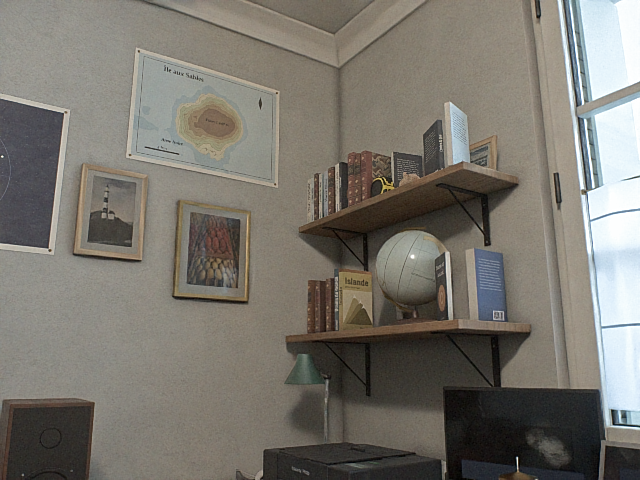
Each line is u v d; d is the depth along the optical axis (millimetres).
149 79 1860
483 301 1417
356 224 1914
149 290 1727
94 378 1590
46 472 1208
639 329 1191
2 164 1560
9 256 1528
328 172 1944
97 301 1635
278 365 1926
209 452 1734
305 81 2238
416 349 1752
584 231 1346
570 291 1357
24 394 1484
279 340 1947
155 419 1662
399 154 1797
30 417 1212
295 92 2199
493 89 1617
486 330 1327
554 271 1408
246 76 2083
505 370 1461
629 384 1187
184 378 1735
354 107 2219
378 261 1575
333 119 2282
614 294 1248
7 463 1174
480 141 1533
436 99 1818
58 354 1550
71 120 1693
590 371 1289
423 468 1369
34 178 1600
